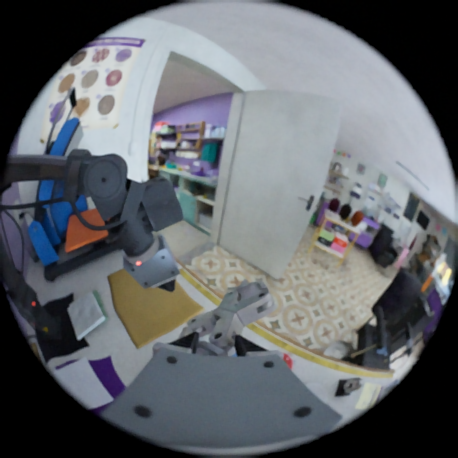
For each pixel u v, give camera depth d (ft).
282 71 2.420
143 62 0.981
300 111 2.789
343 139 6.399
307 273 5.757
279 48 1.286
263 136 3.785
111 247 1.311
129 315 0.832
